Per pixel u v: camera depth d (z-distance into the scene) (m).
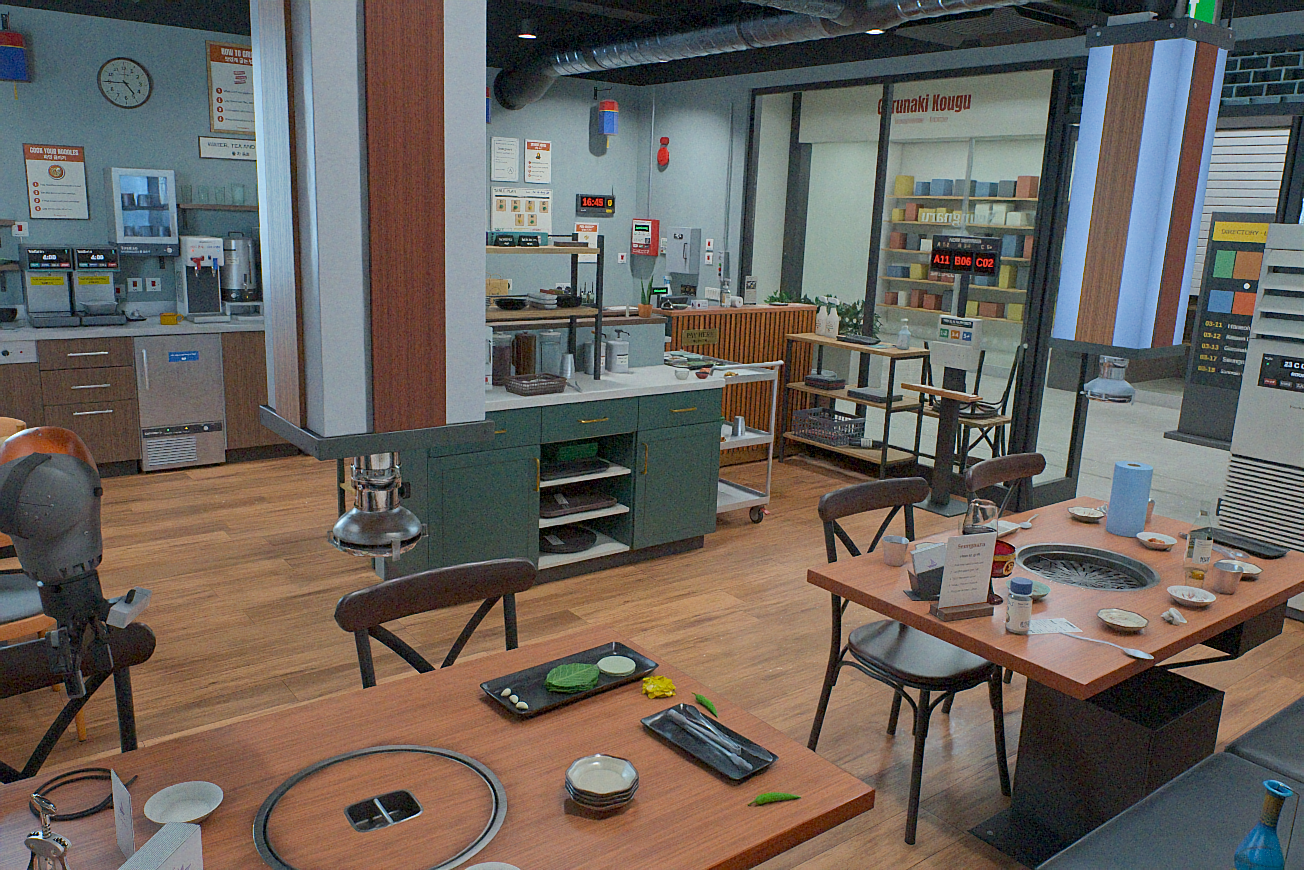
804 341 6.697
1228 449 7.930
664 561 4.973
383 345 1.343
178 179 6.450
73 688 1.380
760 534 5.445
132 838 1.450
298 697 3.493
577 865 1.519
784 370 6.970
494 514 4.293
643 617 4.287
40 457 1.317
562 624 4.183
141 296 6.455
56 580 1.366
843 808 1.707
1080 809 2.807
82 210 6.149
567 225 8.278
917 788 2.806
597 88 8.192
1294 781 2.348
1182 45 2.459
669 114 8.165
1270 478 4.536
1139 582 2.939
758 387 6.850
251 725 1.879
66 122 6.020
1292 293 4.436
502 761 1.792
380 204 1.302
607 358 5.016
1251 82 4.907
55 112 5.977
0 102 5.806
